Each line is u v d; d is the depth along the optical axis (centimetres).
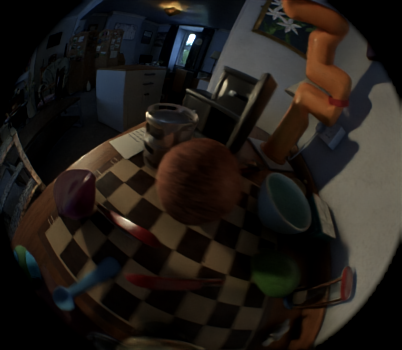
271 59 54.1
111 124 130.9
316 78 19.1
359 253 6.8
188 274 13.3
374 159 10.0
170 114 20.9
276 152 40.7
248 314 9.8
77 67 126.7
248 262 16.6
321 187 29.3
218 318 9.1
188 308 9.7
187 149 12.8
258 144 46.8
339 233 15.3
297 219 20.6
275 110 74.3
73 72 127.3
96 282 7.3
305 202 21.1
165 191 12.4
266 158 40.9
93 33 86.4
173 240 16.1
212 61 326.5
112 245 12.2
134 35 211.2
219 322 8.6
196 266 14.4
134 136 27.8
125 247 12.9
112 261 10.5
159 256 13.9
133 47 252.7
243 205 24.8
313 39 10.7
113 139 25.0
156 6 107.9
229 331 7.4
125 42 211.0
